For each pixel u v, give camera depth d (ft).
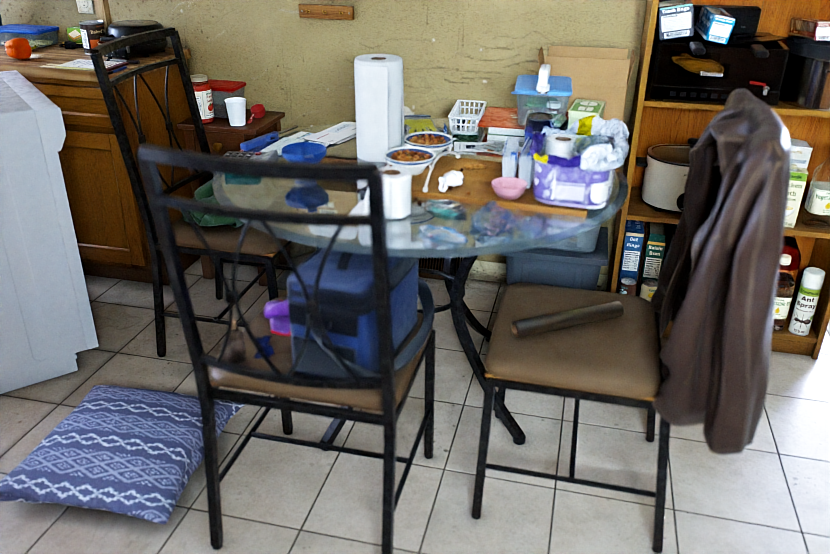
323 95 9.715
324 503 6.463
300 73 9.660
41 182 7.302
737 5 8.100
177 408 6.923
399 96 6.900
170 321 9.207
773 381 8.183
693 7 8.005
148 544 6.044
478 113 8.489
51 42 9.940
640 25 8.463
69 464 6.250
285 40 9.517
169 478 6.200
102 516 6.313
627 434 7.340
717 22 7.221
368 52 9.330
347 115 9.756
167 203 4.512
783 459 7.044
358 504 6.455
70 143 9.061
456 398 7.837
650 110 8.777
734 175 4.882
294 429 7.356
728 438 5.071
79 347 8.150
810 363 8.512
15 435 7.249
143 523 6.245
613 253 9.139
